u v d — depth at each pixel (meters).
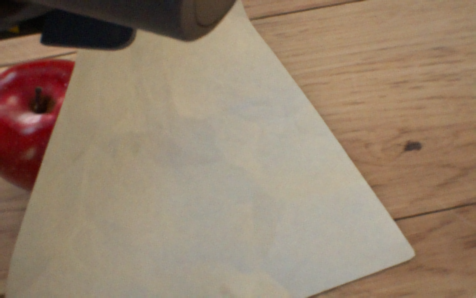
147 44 0.562
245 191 0.602
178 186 0.599
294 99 0.628
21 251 0.497
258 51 0.644
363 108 0.625
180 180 0.600
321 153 0.611
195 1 0.252
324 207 0.595
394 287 0.573
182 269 0.581
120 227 0.569
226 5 0.280
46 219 0.507
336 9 0.658
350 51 0.644
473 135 0.614
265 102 0.628
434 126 0.618
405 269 0.578
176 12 0.246
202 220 0.594
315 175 0.605
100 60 0.502
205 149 0.613
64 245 0.532
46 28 0.380
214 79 0.627
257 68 0.639
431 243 0.584
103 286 0.559
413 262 0.580
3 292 0.580
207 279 0.578
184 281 0.578
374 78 0.634
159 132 0.590
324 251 0.583
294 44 0.647
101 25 0.378
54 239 0.522
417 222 0.590
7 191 0.608
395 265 0.579
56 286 0.533
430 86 0.631
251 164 0.610
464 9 0.656
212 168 0.609
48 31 0.380
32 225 0.496
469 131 0.616
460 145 0.612
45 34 0.380
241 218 0.594
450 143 0.613
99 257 0.558
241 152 0.613
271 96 0.630
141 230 0.580
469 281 0.573
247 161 0.611
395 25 0.651
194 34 0.265
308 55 0.643
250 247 0.586
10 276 0.496
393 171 0.606
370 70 0.637
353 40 0.647
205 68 0.624
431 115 0.621
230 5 0.284
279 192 0.600
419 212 0.593
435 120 0.620
